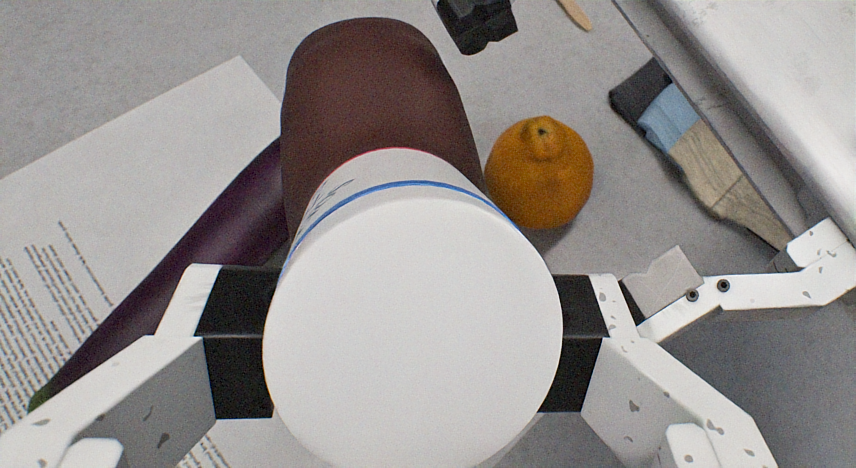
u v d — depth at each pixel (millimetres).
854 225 115
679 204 437
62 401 67
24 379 300
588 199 426
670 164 455
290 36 453
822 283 117
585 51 501
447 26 159
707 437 79
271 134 406
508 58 481
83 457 62
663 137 445
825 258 119
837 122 121
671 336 123
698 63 163
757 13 134
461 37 163
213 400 87
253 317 86
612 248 408
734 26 133
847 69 126
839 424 370
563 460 332
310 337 76
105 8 436
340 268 76
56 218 348
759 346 390
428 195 81
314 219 89
